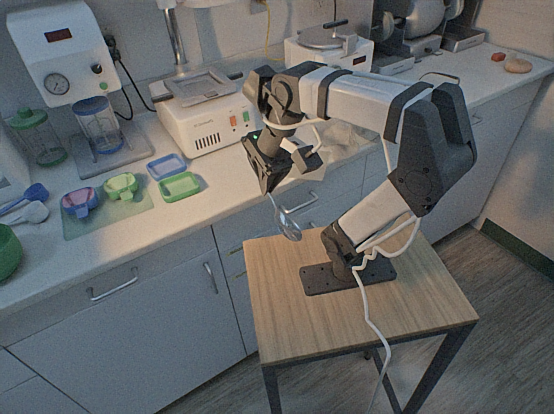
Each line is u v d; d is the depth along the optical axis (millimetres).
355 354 1436
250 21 1198
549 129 1384
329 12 1337
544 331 1457
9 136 906
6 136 877
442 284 715
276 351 635
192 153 931
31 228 795
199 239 854
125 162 947
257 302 711
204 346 1150
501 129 1374
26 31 713
